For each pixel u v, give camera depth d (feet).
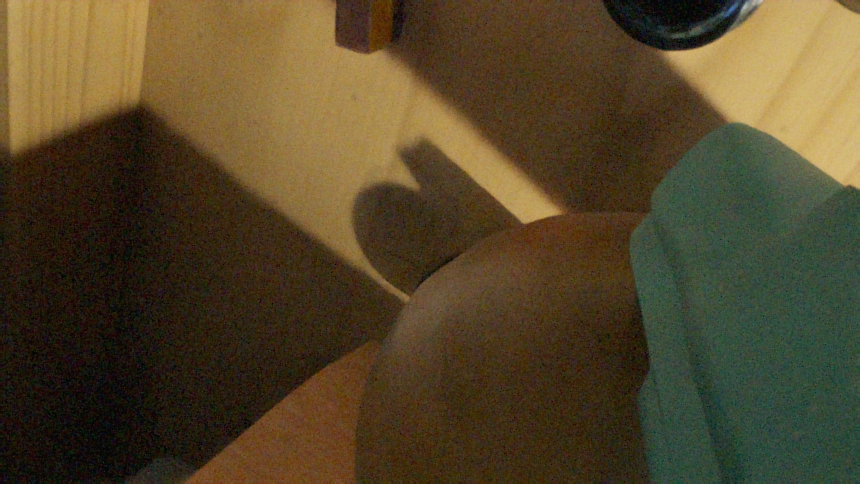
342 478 1.454
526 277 0.255
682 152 1.210
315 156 1.601
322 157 1.592
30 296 1.873
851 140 1.083
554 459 0.232
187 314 2.028
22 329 1.913
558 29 1.239
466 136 1.399
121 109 1.780
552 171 1.337
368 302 1.677
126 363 2.269
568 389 0.234
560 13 1.228
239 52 1.602
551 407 0.235
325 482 1.437
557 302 0.245
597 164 1.290
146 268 2.046
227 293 1.912
